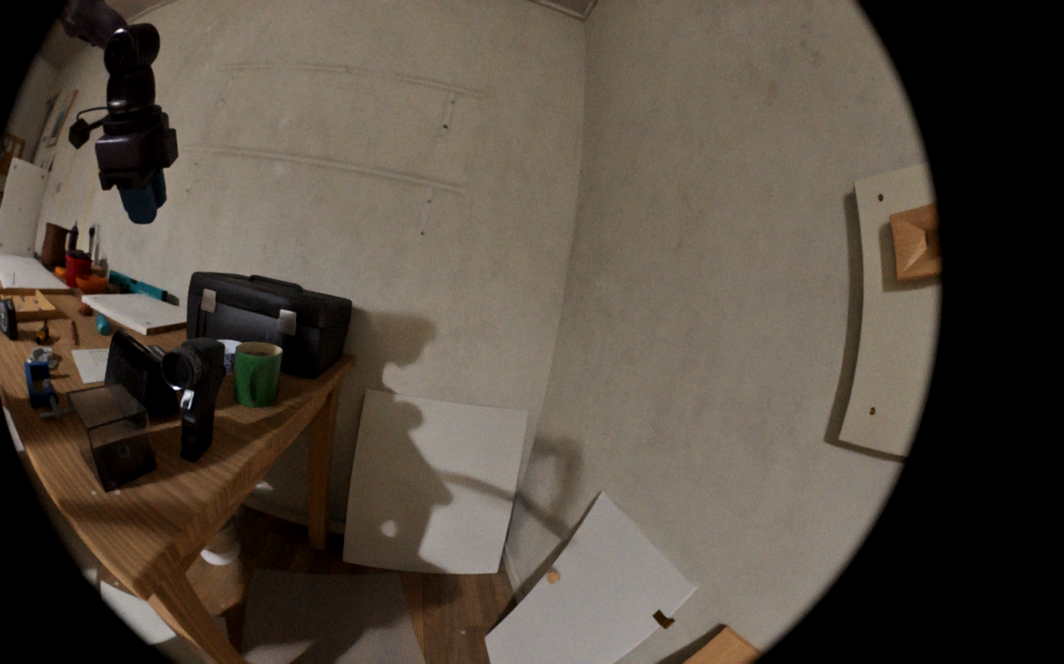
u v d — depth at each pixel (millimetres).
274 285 619
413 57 841
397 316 804
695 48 377
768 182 260
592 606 284
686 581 189
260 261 749
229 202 737
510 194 867
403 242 814
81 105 534
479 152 859
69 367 153
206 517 143
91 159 594
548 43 922
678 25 413
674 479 323
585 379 663
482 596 569
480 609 516
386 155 816
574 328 775
